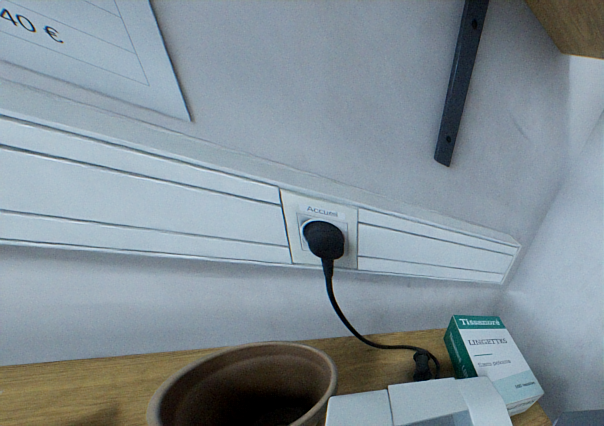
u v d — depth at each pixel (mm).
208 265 260
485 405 240
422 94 248
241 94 191
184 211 192
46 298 217
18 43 138
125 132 163
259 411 246
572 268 444
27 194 152
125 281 235
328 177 258
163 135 180
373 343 367
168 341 294
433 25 217
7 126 134
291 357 240
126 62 157
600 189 388
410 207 317
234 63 180
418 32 216
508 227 451
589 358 434
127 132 164
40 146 143
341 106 225
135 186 171
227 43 172
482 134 307
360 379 332
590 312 423
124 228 182
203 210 197
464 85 251
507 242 418
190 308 281
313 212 237
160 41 158
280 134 218
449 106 257
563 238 453
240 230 218
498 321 484
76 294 225
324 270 270
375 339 394
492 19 234
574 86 323
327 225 247
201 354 268
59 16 138
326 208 241
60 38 142
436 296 488
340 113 228
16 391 192
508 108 300
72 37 144
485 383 273
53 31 140
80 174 156
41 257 199
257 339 353
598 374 422
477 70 257
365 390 324
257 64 185
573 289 447
